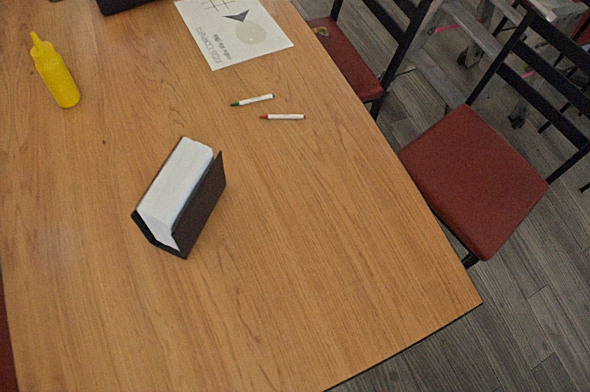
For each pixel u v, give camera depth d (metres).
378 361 0.544
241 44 0.822
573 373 1.249
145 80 0.754
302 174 0.681
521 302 1.372
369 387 1.198
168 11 0.864
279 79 0.782
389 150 0.722
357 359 0.543
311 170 0.686
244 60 0.800
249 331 0.550
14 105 0.703
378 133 0.739
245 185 0.661
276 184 0.667
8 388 0.697
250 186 0.661
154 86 0.748
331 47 1.246
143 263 0.582
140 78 0.756
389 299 0.589
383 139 0.733
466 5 2.272
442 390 1.204
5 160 0.642
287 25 0.867
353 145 0.720
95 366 0.503
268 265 0.600
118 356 0.513
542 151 1.744
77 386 0.486
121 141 0.682
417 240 0.640
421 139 1.097
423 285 0.604
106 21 0.836
